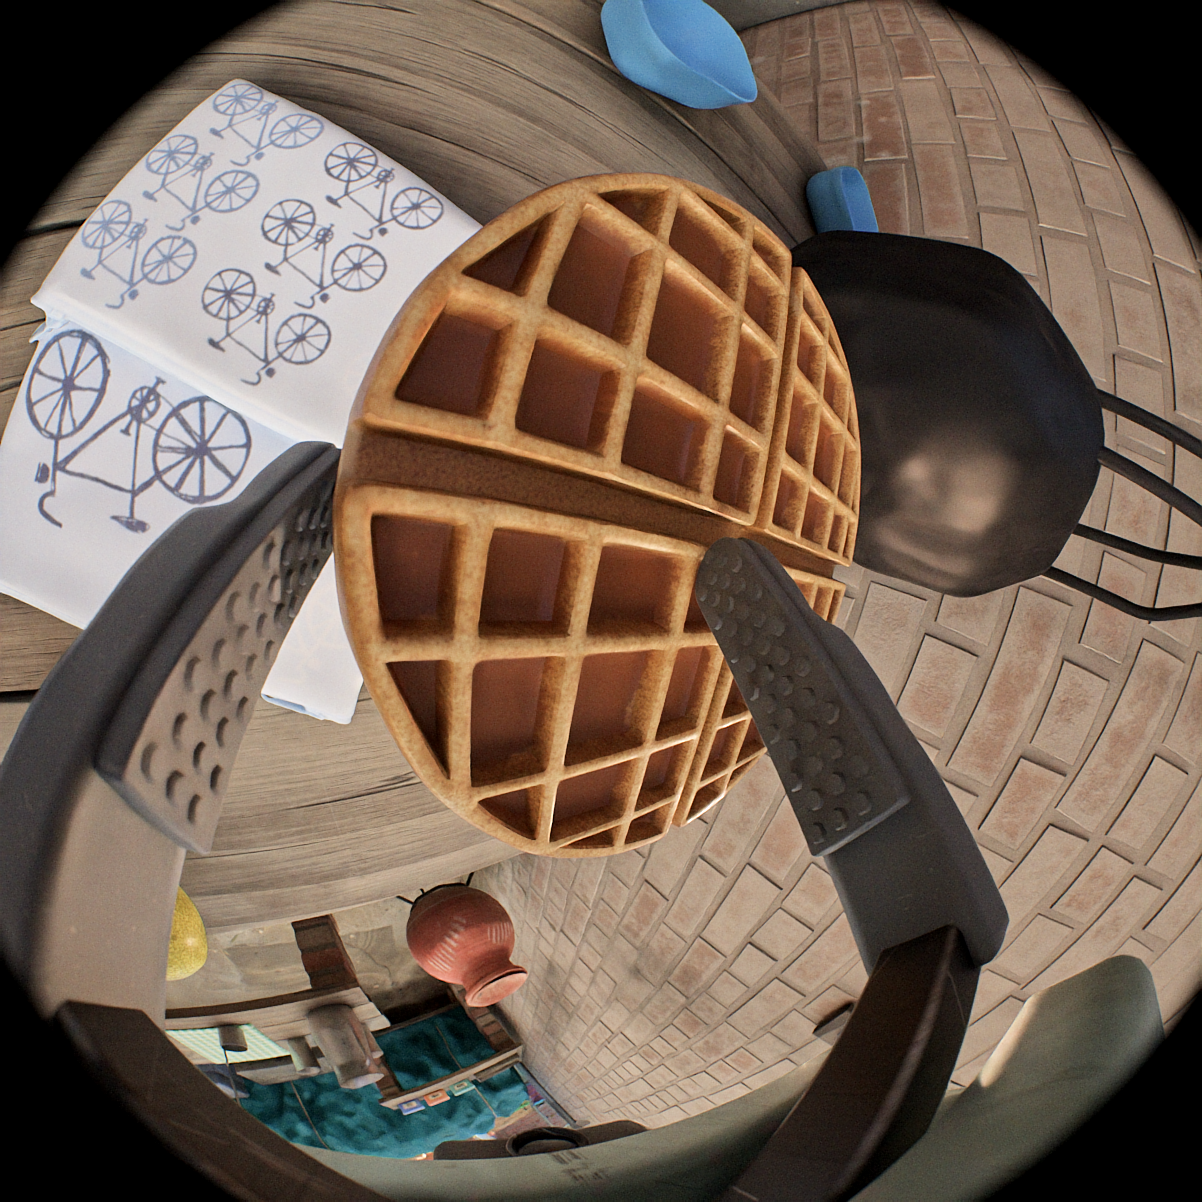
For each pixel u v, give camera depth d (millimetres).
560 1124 4086
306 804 151
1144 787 161
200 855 112
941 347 110
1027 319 81
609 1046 915
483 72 64
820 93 267
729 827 608
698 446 79
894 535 244
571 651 68
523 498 63
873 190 308
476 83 67
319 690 133
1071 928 187
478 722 66
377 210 77
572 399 60
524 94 81
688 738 102
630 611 83
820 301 94
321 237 72
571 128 104
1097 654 233
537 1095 2084
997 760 322
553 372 57
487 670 65
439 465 52
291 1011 425
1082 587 166
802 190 213
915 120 190
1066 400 88
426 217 87
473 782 63
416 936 766
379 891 195
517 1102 1307
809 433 107
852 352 141
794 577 120
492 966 756
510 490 61
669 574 84
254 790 131
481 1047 1586
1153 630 174
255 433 94
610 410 61
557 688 70
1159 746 154
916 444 158
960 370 110
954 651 369
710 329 74
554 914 1046
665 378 64
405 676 56
